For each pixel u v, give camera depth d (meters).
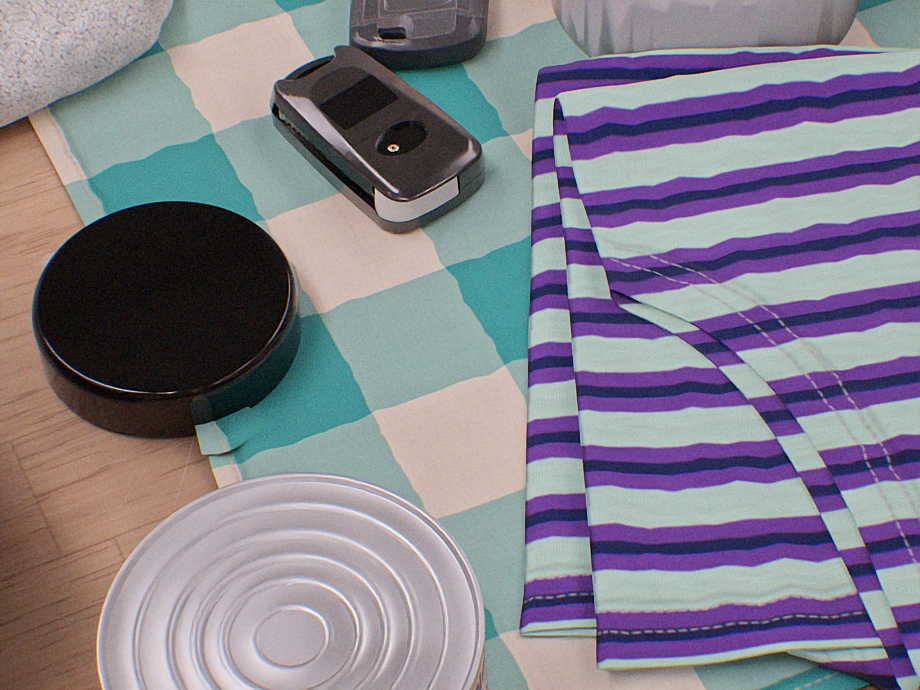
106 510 0.640
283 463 0.647
